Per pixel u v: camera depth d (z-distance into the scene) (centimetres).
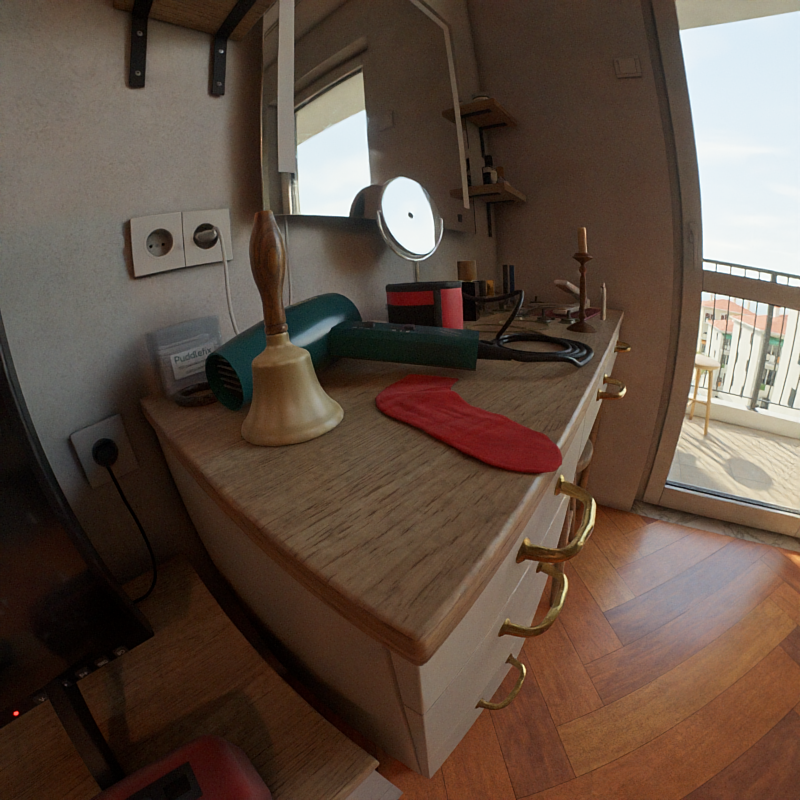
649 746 34.4
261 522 14.6
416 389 29.7
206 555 47.4
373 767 17.2
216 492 17.6
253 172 41.5
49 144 17.4
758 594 55.7
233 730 18.5
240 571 29.8
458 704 23.8
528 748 42.7
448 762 42.6
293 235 50.8
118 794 8.1
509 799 32.8
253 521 14.8
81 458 29.5
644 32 44.9
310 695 59.3
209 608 32.5
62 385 27.1
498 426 21.8
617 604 73.9
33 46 11.5
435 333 32.8
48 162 18.2
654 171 66.7
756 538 74.8
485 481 16.8
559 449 18.7
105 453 31.2
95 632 16.8
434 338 32.3
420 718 16.4
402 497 16.1
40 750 10.5
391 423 24.2
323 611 16.3
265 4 22.6
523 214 100.5
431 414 24.4
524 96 79.4
